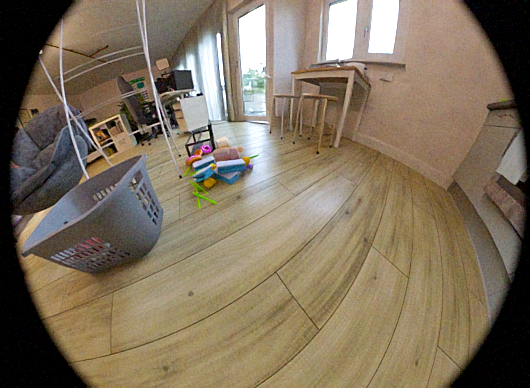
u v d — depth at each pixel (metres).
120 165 0.301
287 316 0.205
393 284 0.207
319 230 0.394
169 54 2.023
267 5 0.785
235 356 0.134
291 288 0.258
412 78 0.516
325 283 0.259
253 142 1.132
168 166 0.808
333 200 0.509
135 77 2.048
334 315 0.193
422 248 0.255
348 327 0.163
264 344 0.158
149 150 1.277
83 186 0.200
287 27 0.986
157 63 1.466
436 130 0.505
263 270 0.298
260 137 1.267
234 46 1.412
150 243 0.295
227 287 0.256
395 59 0.575
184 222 0.412
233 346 0.150
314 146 1.063
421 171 0.740
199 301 0.218
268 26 0.984
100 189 0.262
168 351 0.107
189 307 0.201
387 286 0.209
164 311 0.175
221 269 0.293
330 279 0.265
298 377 0.099
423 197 0.482
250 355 0.138
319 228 0.401
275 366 0.121
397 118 0.816
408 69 0.505
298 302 0.229
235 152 0.705
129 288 0.183
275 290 0.256
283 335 0.172
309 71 0.920
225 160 0.637
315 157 0.867
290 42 1.147
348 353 0.118
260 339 0.166
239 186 0.594
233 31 1.237
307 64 1.420
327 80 1.166
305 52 1.329
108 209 0.149
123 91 0.869
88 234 0.110
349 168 0.749
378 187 0.579
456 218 0.288
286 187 0.586
